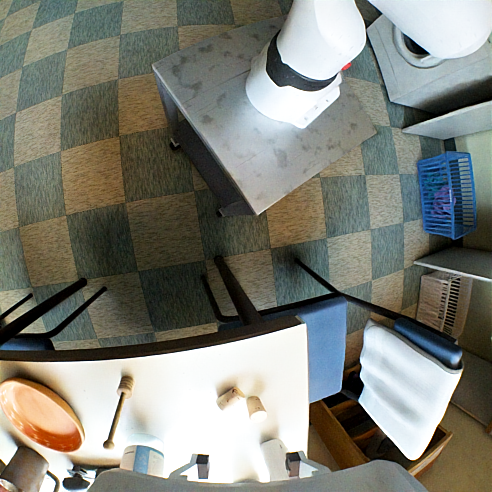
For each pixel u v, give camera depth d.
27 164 0.767
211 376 0.262
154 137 0.892
